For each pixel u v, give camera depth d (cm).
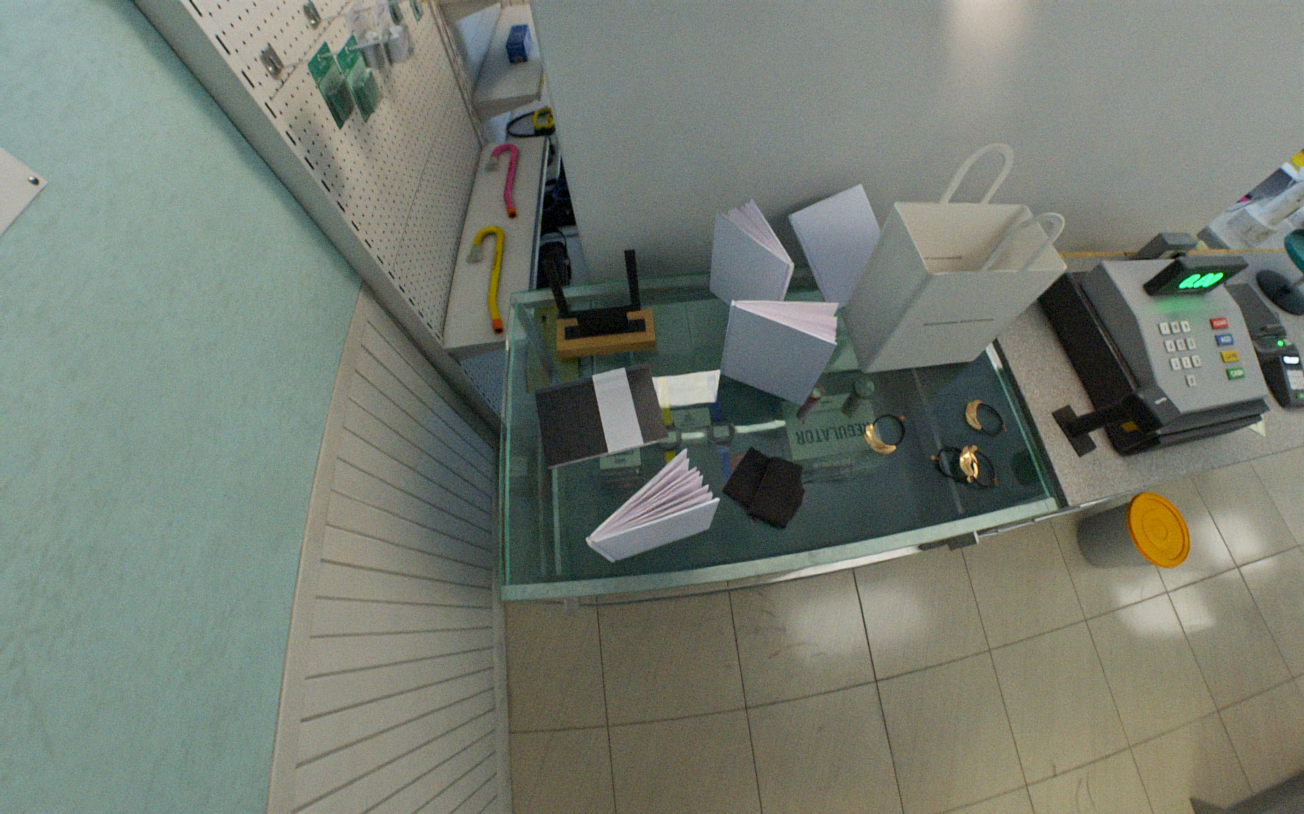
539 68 154.9
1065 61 66.9
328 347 76.5
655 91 67.8
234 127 55.0
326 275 76.9
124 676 35.0
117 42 38.3
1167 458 78.4
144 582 38.8
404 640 87.1
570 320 86.4
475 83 150.1
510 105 149.4
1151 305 74.4
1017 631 145.4
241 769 44.9
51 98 32.6
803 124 76.5
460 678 107.9
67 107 34.0
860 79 69.1
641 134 74.7
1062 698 134.1
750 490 74.7
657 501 55.4
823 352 66.9
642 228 94.9
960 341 79.4
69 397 34.0
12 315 29.9
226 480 51.4
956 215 69.8
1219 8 58.4
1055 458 78.4
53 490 31.9
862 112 75.0
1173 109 76.4
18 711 26.7
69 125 34.3
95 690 32.3
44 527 30.8
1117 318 77.4
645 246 99.8
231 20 48.7
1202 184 97.1
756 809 120.8
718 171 84.2
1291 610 144.8
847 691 137.7
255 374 58.5
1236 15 59.4
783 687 138.5
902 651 143.5
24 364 30.6
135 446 40.0
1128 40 63.5
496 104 146.8
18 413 29.9
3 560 27.7
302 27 62.4
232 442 53.2
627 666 140.9
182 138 46.9
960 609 149.7
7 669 26.6
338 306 80.3
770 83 68.7
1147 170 91.6
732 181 86.8
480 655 122.7
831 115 75.2
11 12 29.1
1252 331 78.4
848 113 75.0
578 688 136.9
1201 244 224.3
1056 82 70.6
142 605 38.2
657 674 140.0
